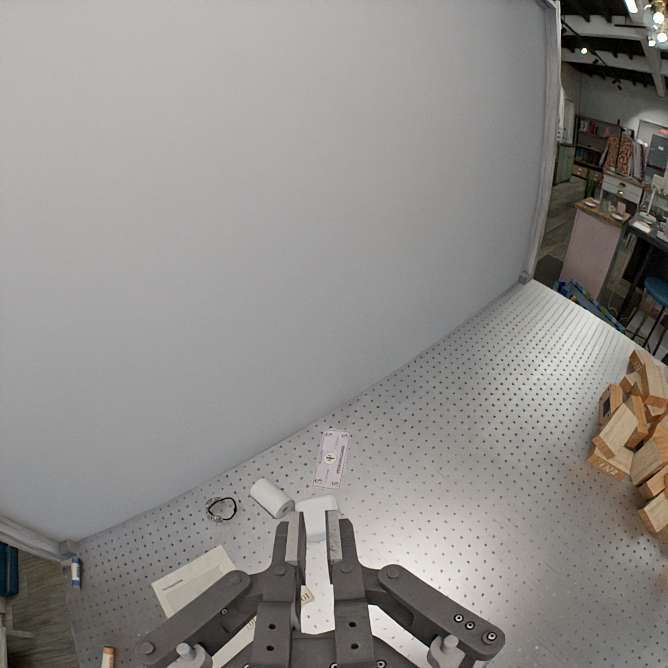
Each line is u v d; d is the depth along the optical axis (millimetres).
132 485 506
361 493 583
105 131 225
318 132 372
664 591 205
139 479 510
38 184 205
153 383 433
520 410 658
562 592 313
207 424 544
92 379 363
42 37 115
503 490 521
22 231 216
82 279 295
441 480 574
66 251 266
